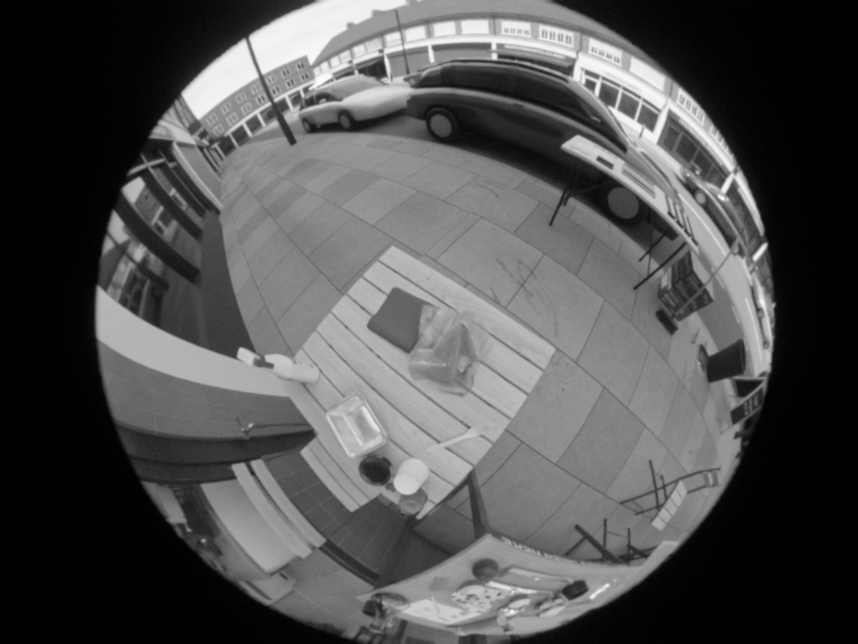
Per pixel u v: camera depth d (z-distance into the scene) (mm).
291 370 430
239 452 491
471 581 207
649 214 1287
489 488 933
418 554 599
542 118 1320
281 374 409
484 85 1378
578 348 1182
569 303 1298
